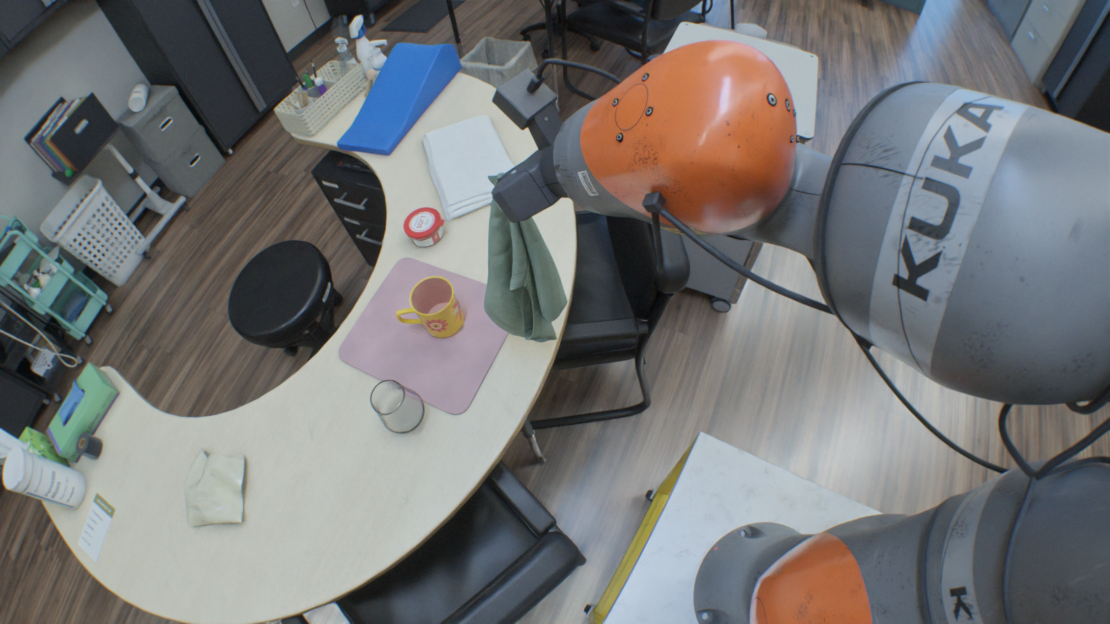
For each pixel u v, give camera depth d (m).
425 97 1.342
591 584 1.341
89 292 1.903
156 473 0.853
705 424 1.563
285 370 1.806
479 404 0.890
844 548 0.320
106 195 1.913
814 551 0.355
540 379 0.906
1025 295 0.113
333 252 2.095
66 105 1.639
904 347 0.171
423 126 1.328
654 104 0.270
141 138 2.014
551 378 1.700
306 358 1.826
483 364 0.926
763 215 0.303
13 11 1.103
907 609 0.231
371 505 0.805
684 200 0.285
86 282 2.130
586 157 0.345
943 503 0.257
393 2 3.517
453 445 0.853
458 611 0.627
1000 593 0.155
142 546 0.766
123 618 1.279
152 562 0.749
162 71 2.007
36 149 1.586
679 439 1.547
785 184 0.281
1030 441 1.331
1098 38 1.672
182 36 1.940
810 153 0.323
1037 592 0.126
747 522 0.741
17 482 0.640
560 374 1.704
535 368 0.917
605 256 1.365
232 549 0.767
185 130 2.245
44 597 1.286
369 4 3.070
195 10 1.935
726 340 1.710
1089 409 0.119
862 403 1.528
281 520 0.796
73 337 2.036
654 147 0.272
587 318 1.265
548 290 0.701
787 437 1.506
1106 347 0.101
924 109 0.147
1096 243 0.095
